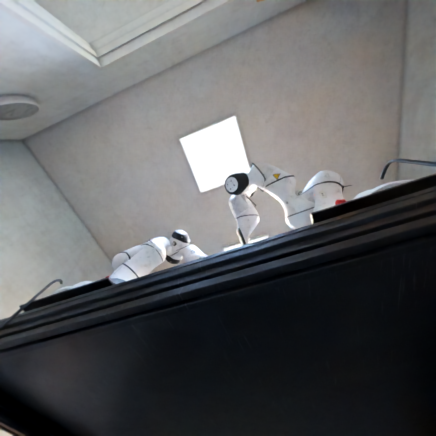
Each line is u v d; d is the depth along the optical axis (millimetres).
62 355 498
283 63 1524
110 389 572
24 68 949
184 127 1737
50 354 497
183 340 463
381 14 1392
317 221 373
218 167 1848
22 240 1543
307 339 454
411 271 360
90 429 702
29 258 1551
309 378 528
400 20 1404
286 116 1686
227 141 1745
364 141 1765
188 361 501
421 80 1433
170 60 1437
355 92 1601
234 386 553
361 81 1568
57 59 977
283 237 350
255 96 1625
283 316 420
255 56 1508
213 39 1384
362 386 543
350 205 358
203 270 367
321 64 1523
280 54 1500
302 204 681
